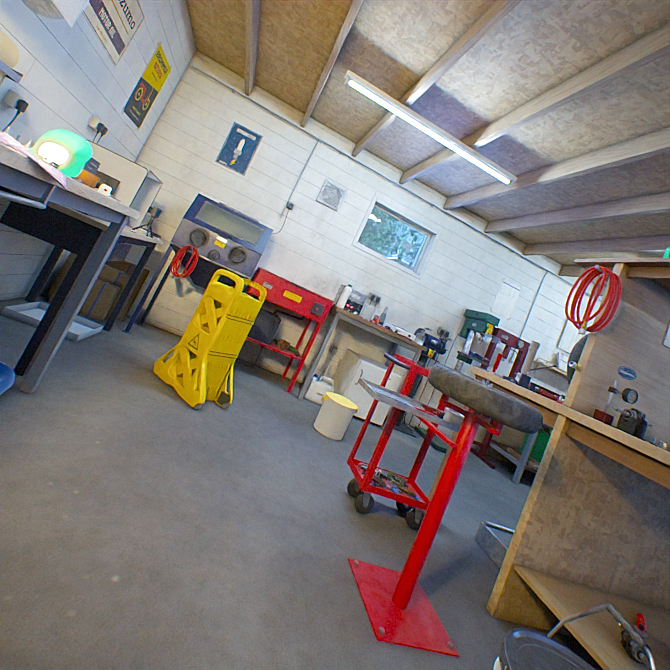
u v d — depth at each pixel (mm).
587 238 3674
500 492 3161
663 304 1709
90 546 999
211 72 3522
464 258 4275
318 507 1681
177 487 1388
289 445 2192
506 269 4431
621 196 2793
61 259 2894
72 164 1064
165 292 3429
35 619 782
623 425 1490
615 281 1591
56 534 989
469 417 1364
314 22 2447
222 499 1436
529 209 3624
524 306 4504
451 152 3055
